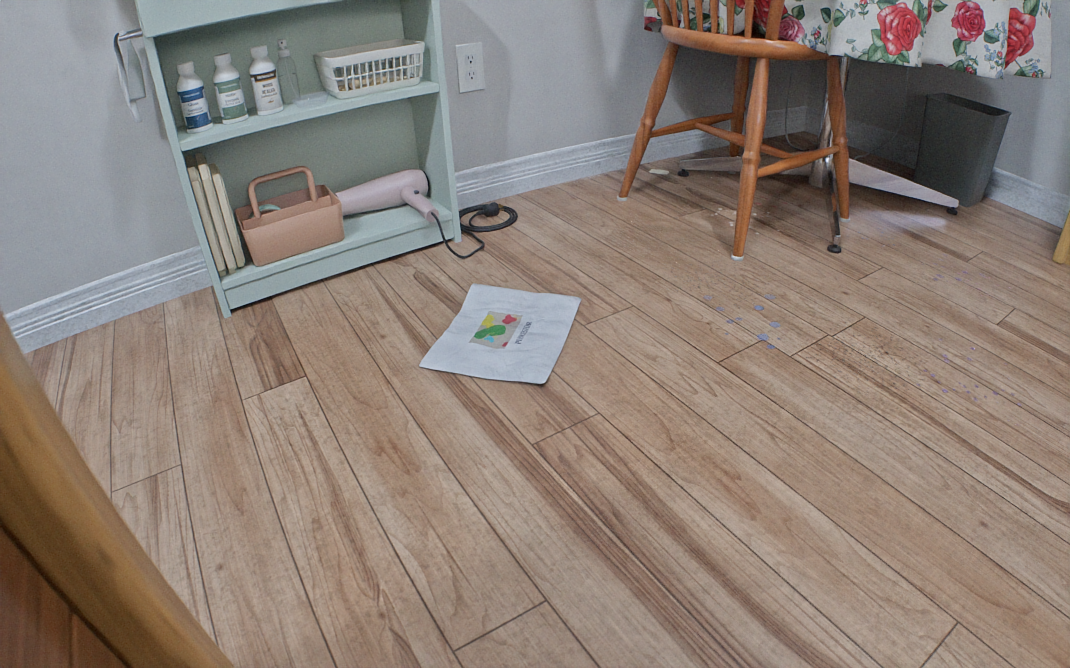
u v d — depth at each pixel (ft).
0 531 0.545
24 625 0.515
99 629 0.703
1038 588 1.942
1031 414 2.765
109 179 3.402
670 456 2.667
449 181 4.222
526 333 3.461
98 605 0.686
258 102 3.378
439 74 3.783
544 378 3.086
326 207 3.824
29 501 0.574
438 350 3.318
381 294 3.907
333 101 3.584
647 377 3.133
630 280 3.969
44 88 2.902
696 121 4.987
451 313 3.687
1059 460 2.481
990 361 3.157
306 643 1.930
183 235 3.880
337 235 3.978
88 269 3.567
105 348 3.489
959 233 4.648
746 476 2.549
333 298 3.888
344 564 2.215
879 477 2.495
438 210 4.404
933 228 4.716
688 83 5.820
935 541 2.187
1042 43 3.231
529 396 3.031
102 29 2.953
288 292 3.982
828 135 4.950
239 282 3.688
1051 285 3.917
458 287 3.947
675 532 2.325
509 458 2.683
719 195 5.221
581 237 4.523
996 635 1.814
